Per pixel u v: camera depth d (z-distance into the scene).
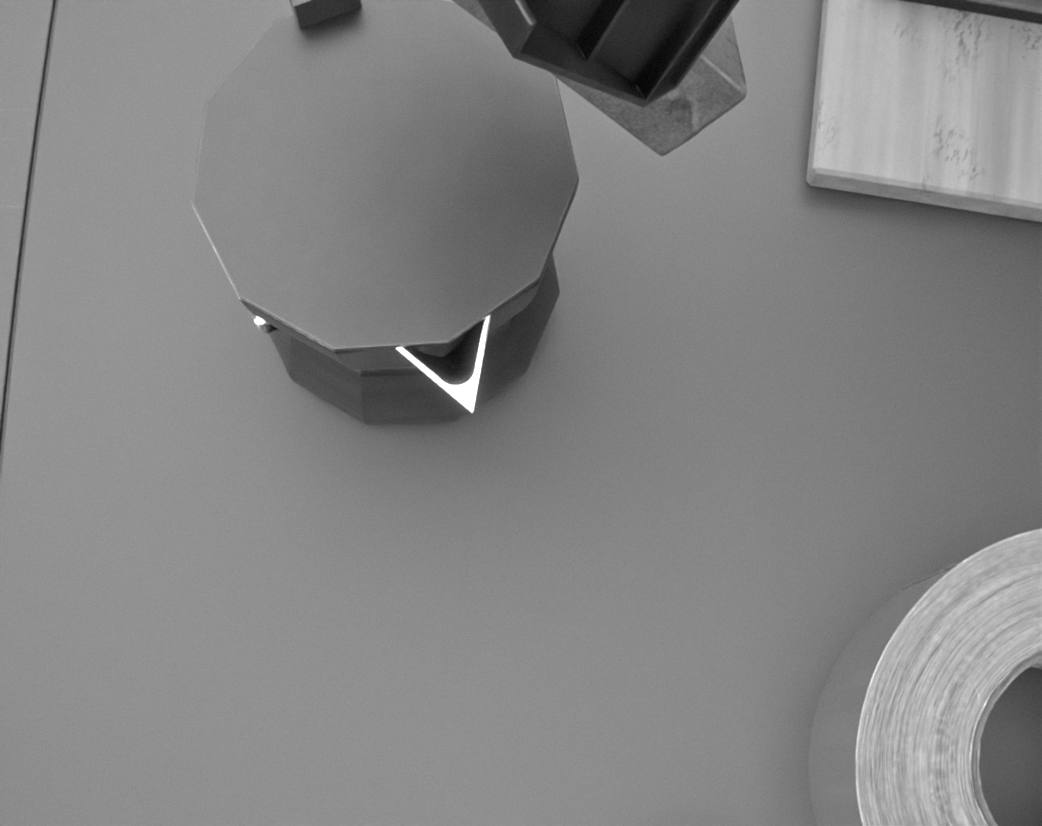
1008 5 0.596
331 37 0.480
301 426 0.595
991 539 0.592
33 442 0.593
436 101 0.477
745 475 0.595
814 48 0.620
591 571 0.589
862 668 0.524
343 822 0.574
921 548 0.591
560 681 0.583
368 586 0.587
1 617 0.583
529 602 0.587
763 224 0.609
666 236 0.608
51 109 0.613
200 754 0.577
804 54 0.620
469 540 0.590
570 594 0.587
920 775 0.497
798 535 0.591
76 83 0.615
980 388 0.601
